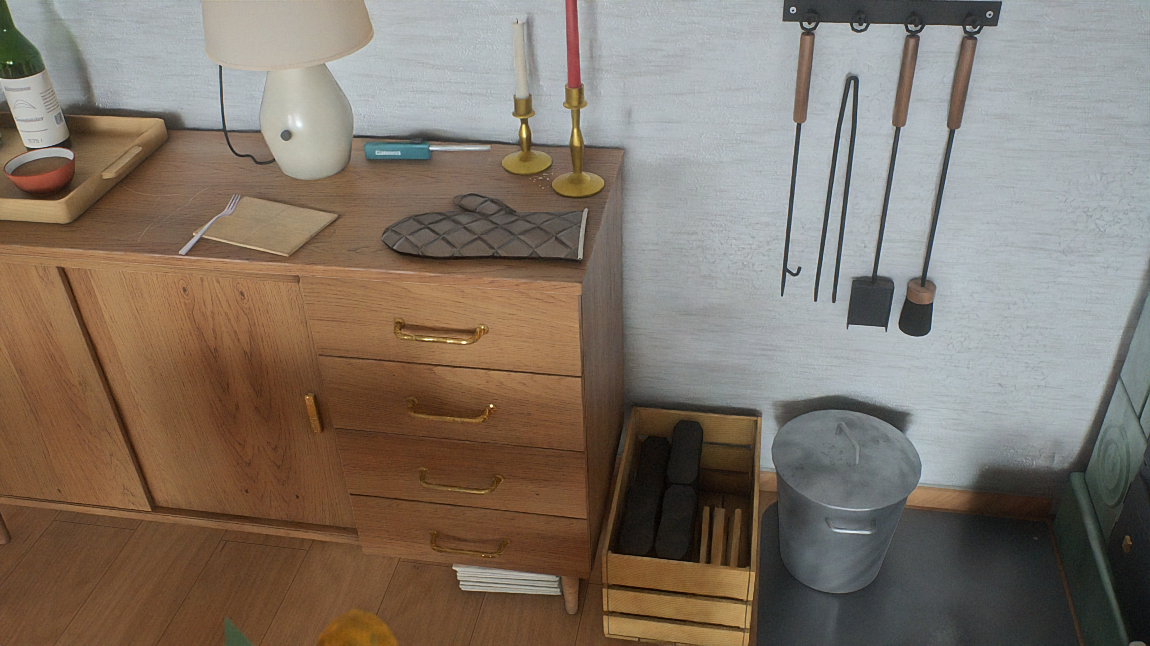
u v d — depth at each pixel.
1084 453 1.957
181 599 1.958
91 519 2.143
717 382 2.016
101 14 1.789
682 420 2.016
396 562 2.015
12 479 1.920
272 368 1.652
